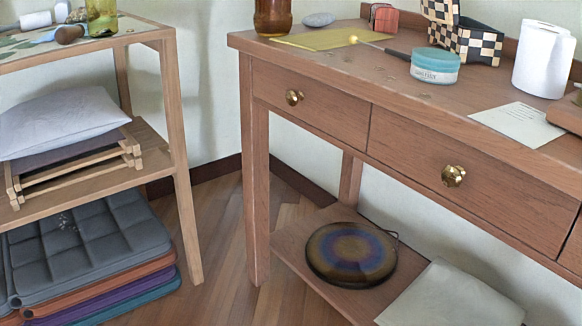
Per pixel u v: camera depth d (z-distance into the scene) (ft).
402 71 2.160
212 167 5.905
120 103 4.547
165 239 3.711
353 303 3.328
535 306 3.120
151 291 3.842
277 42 2.689
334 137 2.470
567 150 1.366
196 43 4.966
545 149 1.365
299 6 4.625
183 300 3.951
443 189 1.890
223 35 5.158
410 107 1.822
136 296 3.760
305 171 5.551
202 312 3.827
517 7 2.585
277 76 2.751
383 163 2.197
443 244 3.906
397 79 2.021
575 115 1.457
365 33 3.029
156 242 3.655
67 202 2.869
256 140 3.317
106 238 3.641
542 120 1.616
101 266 3.346
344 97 2.278
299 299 4.022
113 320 3.640
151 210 4.098
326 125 2.483
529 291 3.152
